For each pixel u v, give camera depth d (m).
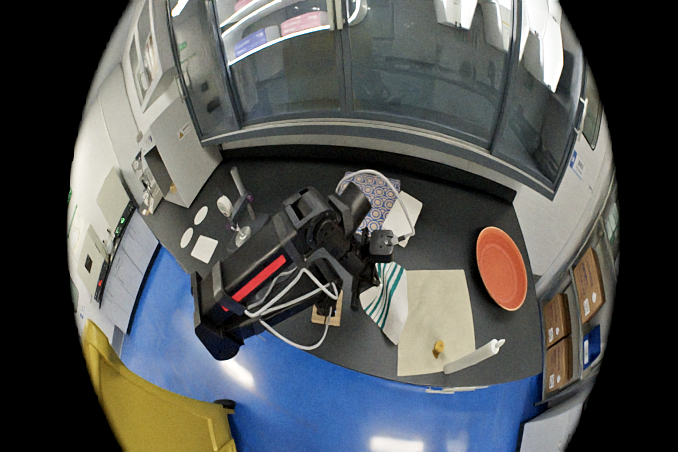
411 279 0.525
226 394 0.987
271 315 0.288
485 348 0.216
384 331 0.440
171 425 0.297
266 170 0.921
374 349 0.434
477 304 0.444
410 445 0.769
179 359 1.073
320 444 0.839
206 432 0.518
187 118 0.714
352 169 0.834
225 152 1.073
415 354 0.410
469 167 0.676
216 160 1.047
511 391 0.709
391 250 0.316
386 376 0.393
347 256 0.351
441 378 0.361
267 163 0.960
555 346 0.501
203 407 0.598
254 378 1.086
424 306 0.475
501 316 0.399
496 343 0.194
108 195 0.675
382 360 0.416
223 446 0.560
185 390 0.916
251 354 1.188
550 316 0.682
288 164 0.920
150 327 1.193
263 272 0.242
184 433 0.353
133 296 1.238
